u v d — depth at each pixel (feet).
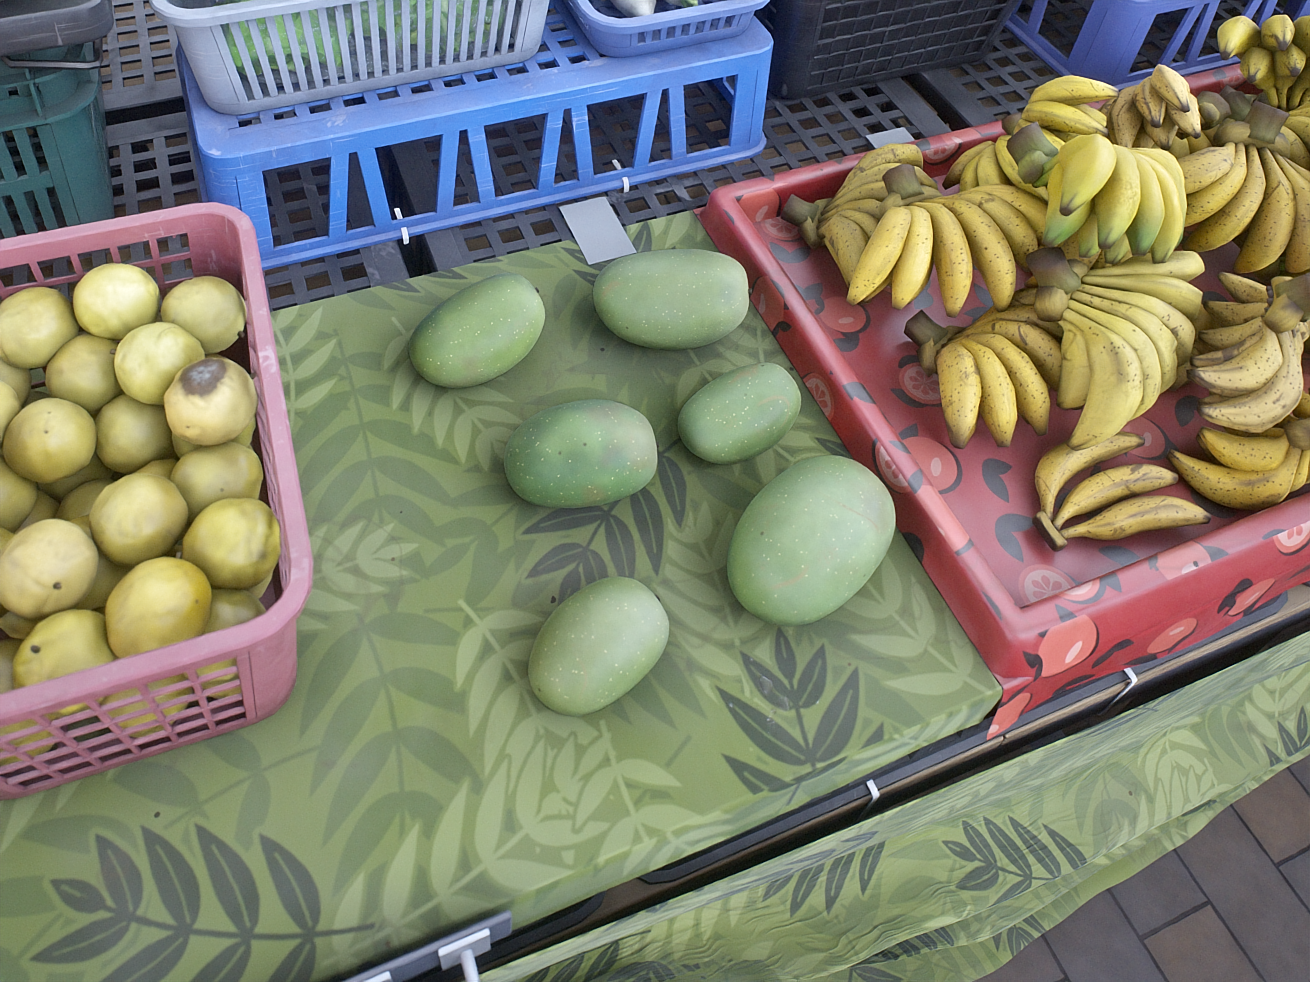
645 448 2.505
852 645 2.397
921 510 2.542
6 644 1.976
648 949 2.644
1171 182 2.624
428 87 3.805
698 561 2.527
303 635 2.351
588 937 2.111
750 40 3.370
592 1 3.493
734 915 2.783
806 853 2.378
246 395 2.225
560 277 3.162
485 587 2.452
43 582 1.927
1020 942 3.595
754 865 2.480
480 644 2.359
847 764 2.248
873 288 2.755
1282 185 2.860
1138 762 3.443
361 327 2.990
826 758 2.217
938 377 2.960
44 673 1.841
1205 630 2.619
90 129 2.962
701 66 3.280
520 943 2.206
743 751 2.221
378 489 2.623
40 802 2.089
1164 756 3.484
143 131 3.554
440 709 2.253
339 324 2.993
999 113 3.864
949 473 2.736
